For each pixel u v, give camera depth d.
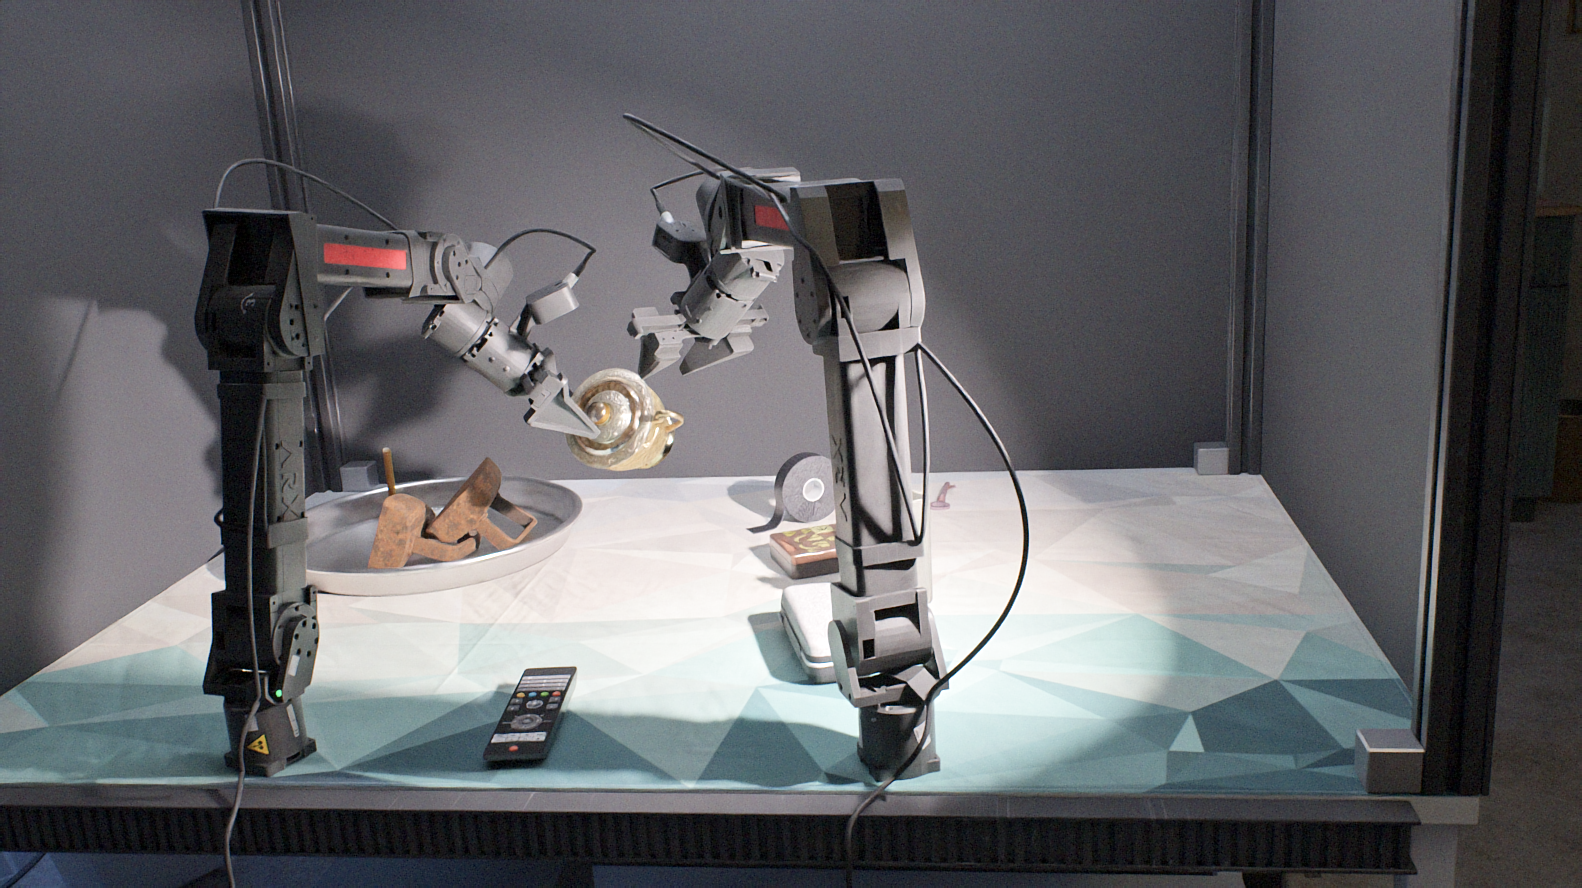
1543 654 3.162
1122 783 1.075
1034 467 1.905
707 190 1.352
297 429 1.178
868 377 1.032
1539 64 0.893
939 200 1.825
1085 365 1.859
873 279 1.044
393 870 1.699
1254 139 1.729
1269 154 1.724
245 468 1.154
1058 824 1.045
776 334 1.898
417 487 1.878
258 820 1.125
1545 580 3.587
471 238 1.914
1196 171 1.777
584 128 1.856
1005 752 1.134
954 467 1.918
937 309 1.863
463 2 1.831
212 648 1.181
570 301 1.451
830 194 1.056
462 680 1.333
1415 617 1.176
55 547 1.441
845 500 1.080
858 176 1.830
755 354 1.909
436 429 1.994
